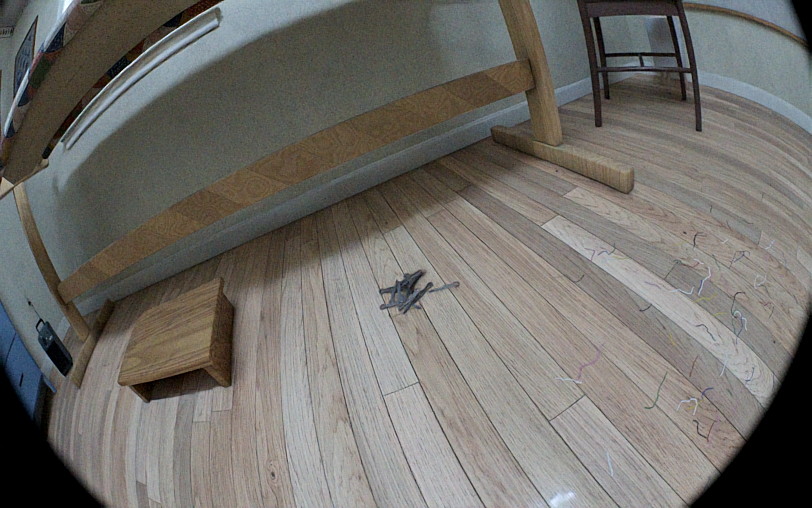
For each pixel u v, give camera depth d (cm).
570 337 35.1
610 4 67.2
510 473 20.1
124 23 37.3
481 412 30.4
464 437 27.7
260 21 87.3
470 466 23.2
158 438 26.9
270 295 70.4
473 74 70.4
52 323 55.6
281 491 21.9
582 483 13.6
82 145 73.0
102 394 33.5
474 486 20.1
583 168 69.4
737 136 44.8
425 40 104.2
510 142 101.1
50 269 46.3
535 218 64.0
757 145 33.9
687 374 16.7
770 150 26.5
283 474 25.2
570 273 46.1
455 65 109.7
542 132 82.0
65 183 71.7
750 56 39.5
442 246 67.7
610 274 41.2
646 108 90.9
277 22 89.1
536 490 16.1
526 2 64.4
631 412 18.9
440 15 102.8
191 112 88.8
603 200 58.9
